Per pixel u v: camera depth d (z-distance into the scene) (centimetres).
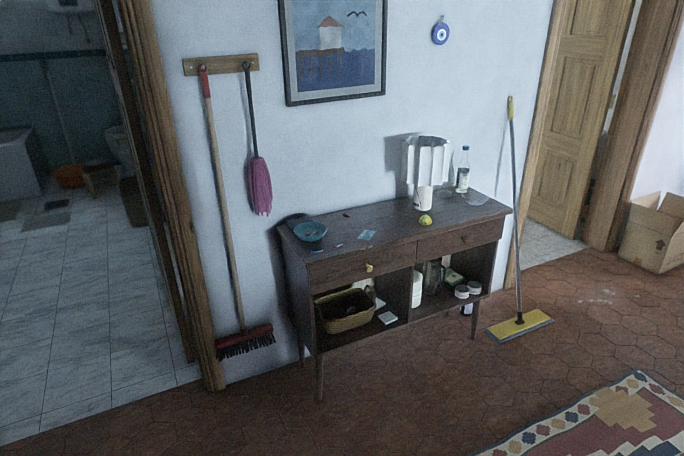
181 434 197.6
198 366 234.1
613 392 211.8
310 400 212.8
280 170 187.7
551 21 216.6
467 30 199.5
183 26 150.5
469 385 218.9
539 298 280.0
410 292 204.7
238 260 196.6
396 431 196.6
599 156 390.5
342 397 213.9
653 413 201.3
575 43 307.1
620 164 301.1
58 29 452.4
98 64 479.4
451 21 194.1
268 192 179.8
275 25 163.2
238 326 211.2
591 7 291.7
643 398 208.8
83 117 493.5
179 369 232.7
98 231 375.2
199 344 204.3
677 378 220.0
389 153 208.4
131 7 140.6
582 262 316.2
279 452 188.7
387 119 200.3
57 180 458.7
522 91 228.6
